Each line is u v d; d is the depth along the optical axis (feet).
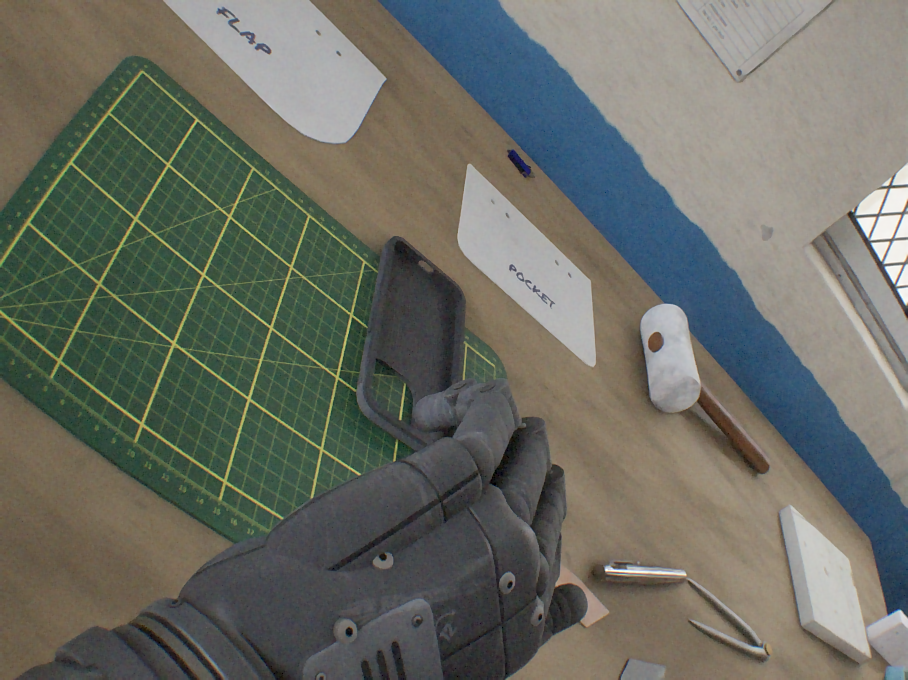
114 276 1.094
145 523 0.931
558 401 2.008
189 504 1.003
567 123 2.849
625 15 2.591
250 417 1.187
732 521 2.489
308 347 1.384
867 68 2.591
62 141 1.120
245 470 1.122
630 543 1.907
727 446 2.811
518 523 0.655
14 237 0.955
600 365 2.314
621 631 1.666
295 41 1.902
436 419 0.835
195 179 1.359
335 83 1.953
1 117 1.029
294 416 1.267
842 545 3.422
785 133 2.785
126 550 0.883
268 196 1.510
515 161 2.619
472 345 1.820
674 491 2.261
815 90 2.670
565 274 2.446
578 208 3.053
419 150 2.133
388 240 1.787
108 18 1.363
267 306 1.352
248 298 1.323
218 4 1.704
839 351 3.371
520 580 0.652
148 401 1.036
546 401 1.961
